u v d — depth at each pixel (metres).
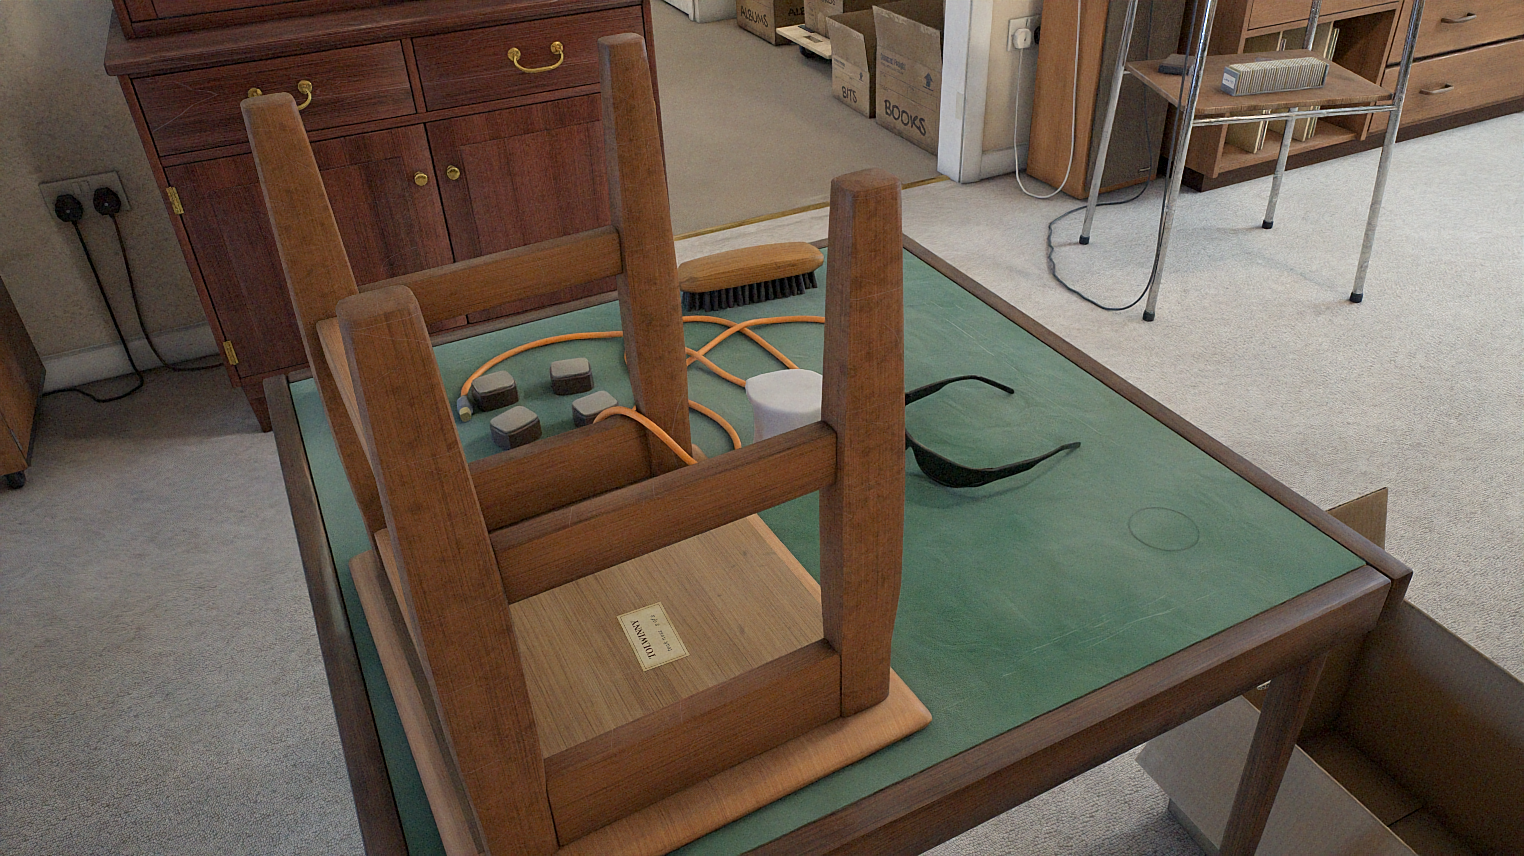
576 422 1.029
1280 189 3.159
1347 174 3.233
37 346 2.415
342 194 2.094
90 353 2.458
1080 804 1.469
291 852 1.452
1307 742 1.523
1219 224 2.977
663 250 0.825
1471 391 2.258
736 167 3.460
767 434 0.931
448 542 0.486
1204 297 2.636
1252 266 2.762
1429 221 2.944
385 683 0.772
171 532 2.027
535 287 0.795
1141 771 1.509
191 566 1.944
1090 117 3.000
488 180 2.203
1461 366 2.338
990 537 0.879
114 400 2.424
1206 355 2.414
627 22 2.167
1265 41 3.019
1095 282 2.721
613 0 2.118
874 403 0.574
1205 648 0.770
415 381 0.442
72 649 1.782
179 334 2.520
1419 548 1.866
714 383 1.089
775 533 0.893
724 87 4.156
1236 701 1.258
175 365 2.544
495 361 1.131
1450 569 1.820
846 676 0.686
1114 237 2.933
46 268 2.346
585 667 0.753
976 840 1.429
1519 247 2.796
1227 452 0.960
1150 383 2.327
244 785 1.545
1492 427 2.150
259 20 2.006
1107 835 1.428
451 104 2.101
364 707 0.753
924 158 3.466
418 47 2.024
